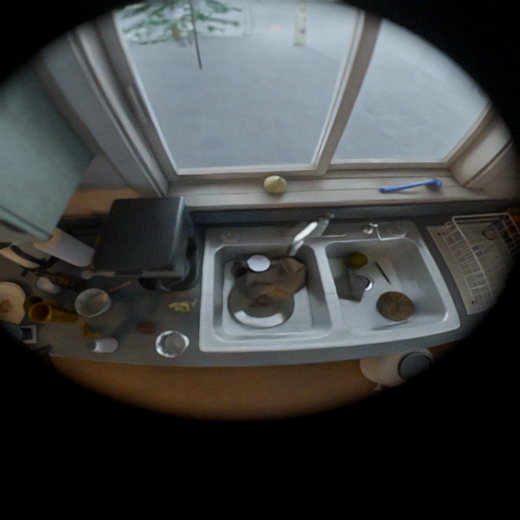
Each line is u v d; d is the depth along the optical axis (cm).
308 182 83.5
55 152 47.2
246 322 87.7
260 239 92.8
